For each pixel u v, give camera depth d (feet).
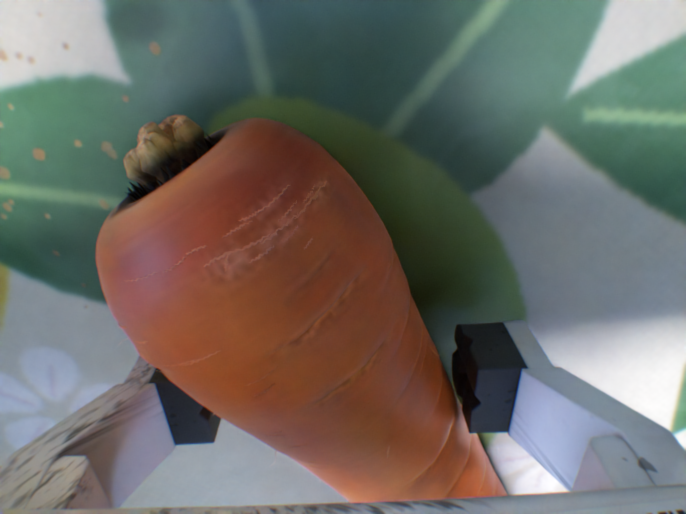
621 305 0.372
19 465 0.217
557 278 0.358
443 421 0.282
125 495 0.268
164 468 0.438
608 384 0.410
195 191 0.181
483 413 0.292
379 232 0.231
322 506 0.173
